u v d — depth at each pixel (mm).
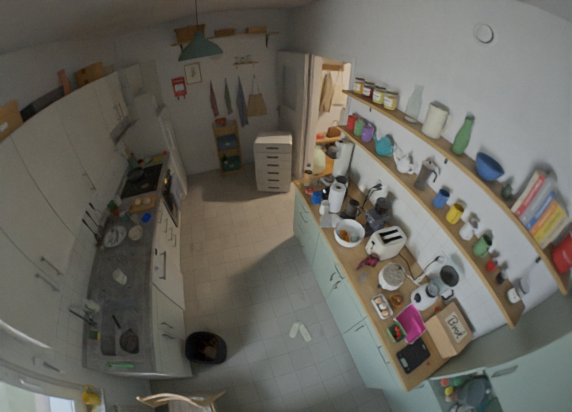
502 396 233
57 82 826
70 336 678
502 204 549
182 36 1949
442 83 834
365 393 1283
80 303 921
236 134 3430
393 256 1397
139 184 2059
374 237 1341
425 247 1264
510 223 615
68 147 826
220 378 1427
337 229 1576
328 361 1568
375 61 1278
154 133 2340
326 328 1821
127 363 793
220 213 2976
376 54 1236
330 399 1281
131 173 2211
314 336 1765
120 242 1451
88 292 1054
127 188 2012
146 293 1178
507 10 239
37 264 470
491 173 600
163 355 1053
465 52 603
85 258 1154
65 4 290
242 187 3401
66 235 744
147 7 1021
